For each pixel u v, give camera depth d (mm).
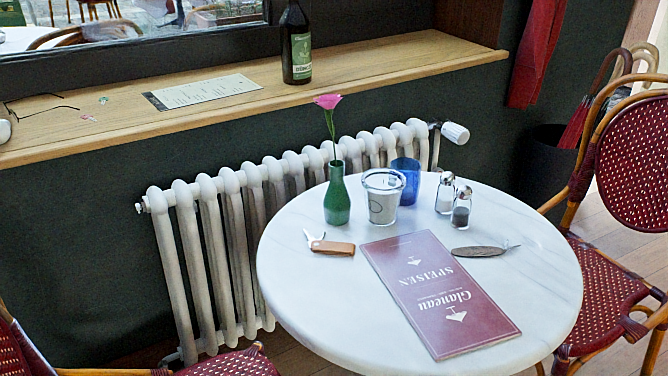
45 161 1196
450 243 1005
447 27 1949
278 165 1351
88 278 1382
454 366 758
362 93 1569
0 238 1223
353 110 1581
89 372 1013
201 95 1424
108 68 1489
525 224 1059
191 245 1298
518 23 1776
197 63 1612
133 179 1321
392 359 769
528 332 814
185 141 1347
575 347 1149
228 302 1438
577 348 1147
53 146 1168
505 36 1772
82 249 1336
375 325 826
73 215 1285
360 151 1455
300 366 1673
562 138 1871
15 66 1374
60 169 1220
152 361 1603
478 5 1792
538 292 890
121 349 1539
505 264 952
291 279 918
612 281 1336
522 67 1810
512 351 782
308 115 1505
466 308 848
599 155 1398
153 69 1553
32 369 896
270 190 1406
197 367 1106
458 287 891
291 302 870
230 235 1453
